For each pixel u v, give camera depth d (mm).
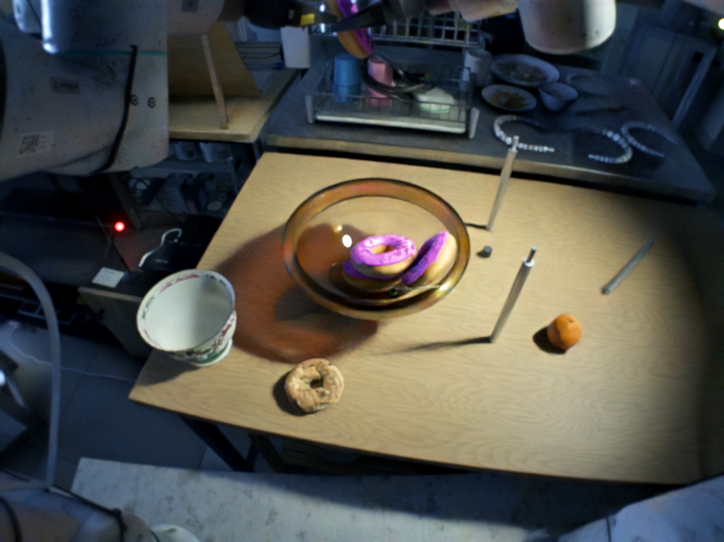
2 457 1201
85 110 246
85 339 1416
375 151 1034
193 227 1258
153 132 317
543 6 360
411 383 645
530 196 948
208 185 2010
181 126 1093
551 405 616
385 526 638
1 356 1405
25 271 231
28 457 1231
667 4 1688
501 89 1211
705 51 1627
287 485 681
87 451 1265
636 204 937
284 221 889
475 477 688
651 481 529
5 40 188
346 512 652
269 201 934
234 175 1627
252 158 1164
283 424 601
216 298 675
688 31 1654
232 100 1186
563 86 1159
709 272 793
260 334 704
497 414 609
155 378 646
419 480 687
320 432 593
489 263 809
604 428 587
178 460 1265
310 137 1038
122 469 685
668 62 2229
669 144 1059
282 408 617
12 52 190
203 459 1271
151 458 1264
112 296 1083
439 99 1019
